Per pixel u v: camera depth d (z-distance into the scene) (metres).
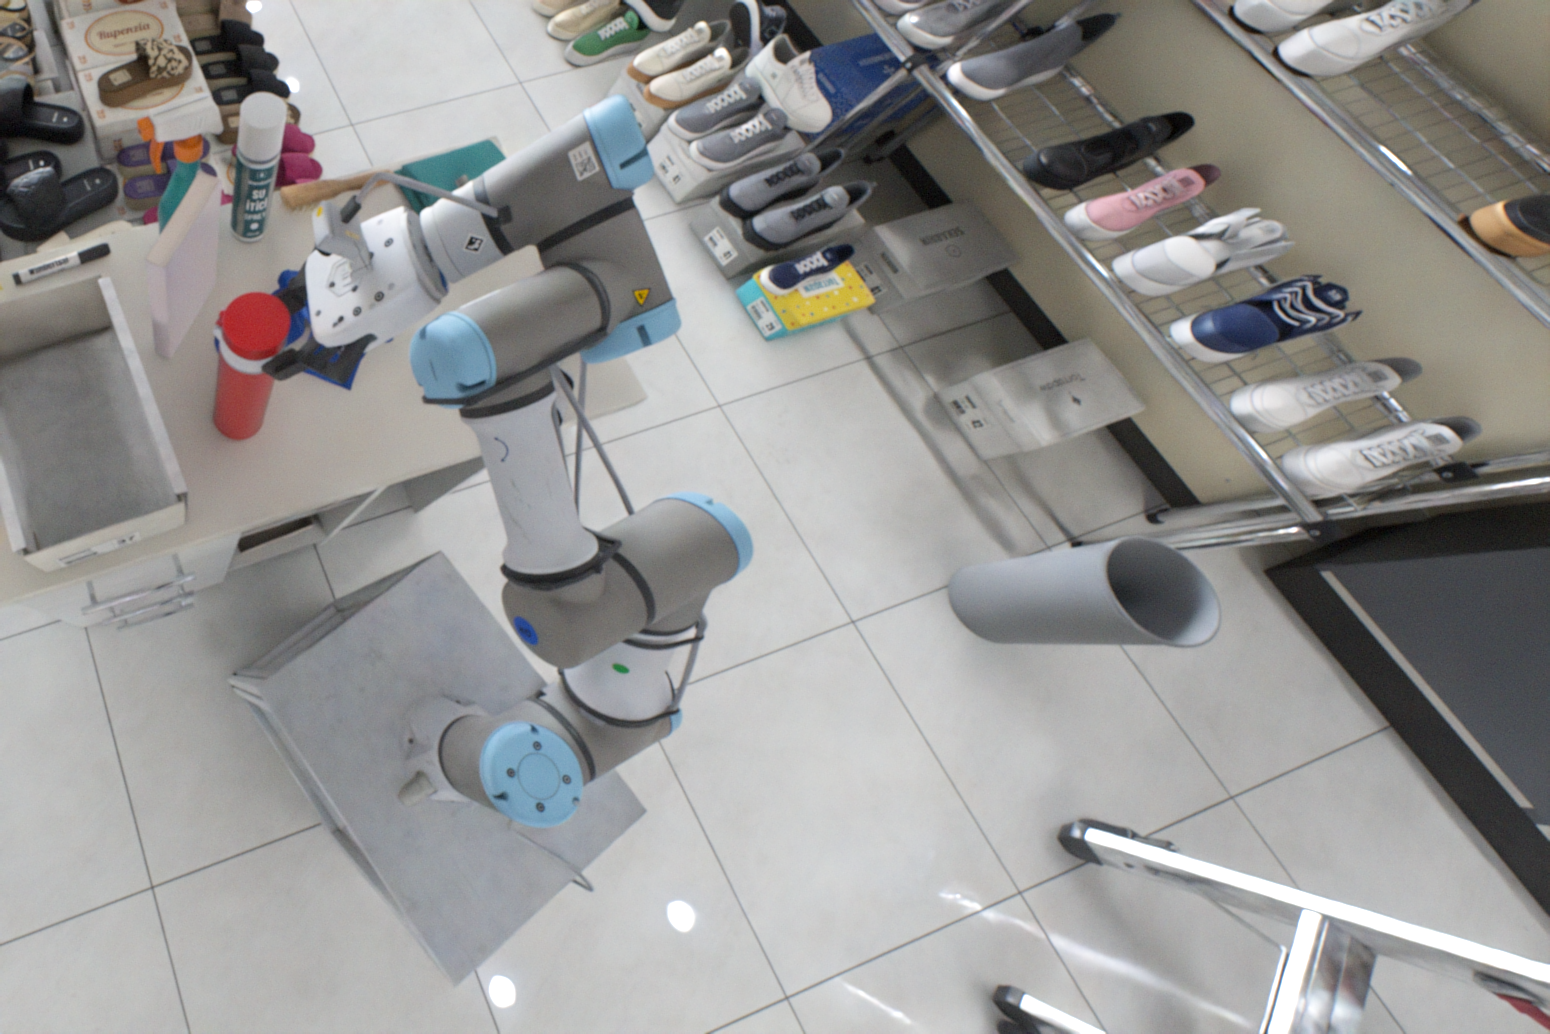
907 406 1.633
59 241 1.238
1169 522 1.547
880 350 1.683
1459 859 1.328
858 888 1.295
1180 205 1.409
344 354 0.519
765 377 1.653
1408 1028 1.235
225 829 1.310
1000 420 1.529
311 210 0.860
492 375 0.385
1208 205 1.346
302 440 0.763
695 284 1.738
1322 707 1.418
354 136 1.879
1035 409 1.498
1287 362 1.338
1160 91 1.391
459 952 0.691
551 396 0.397
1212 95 1.332
